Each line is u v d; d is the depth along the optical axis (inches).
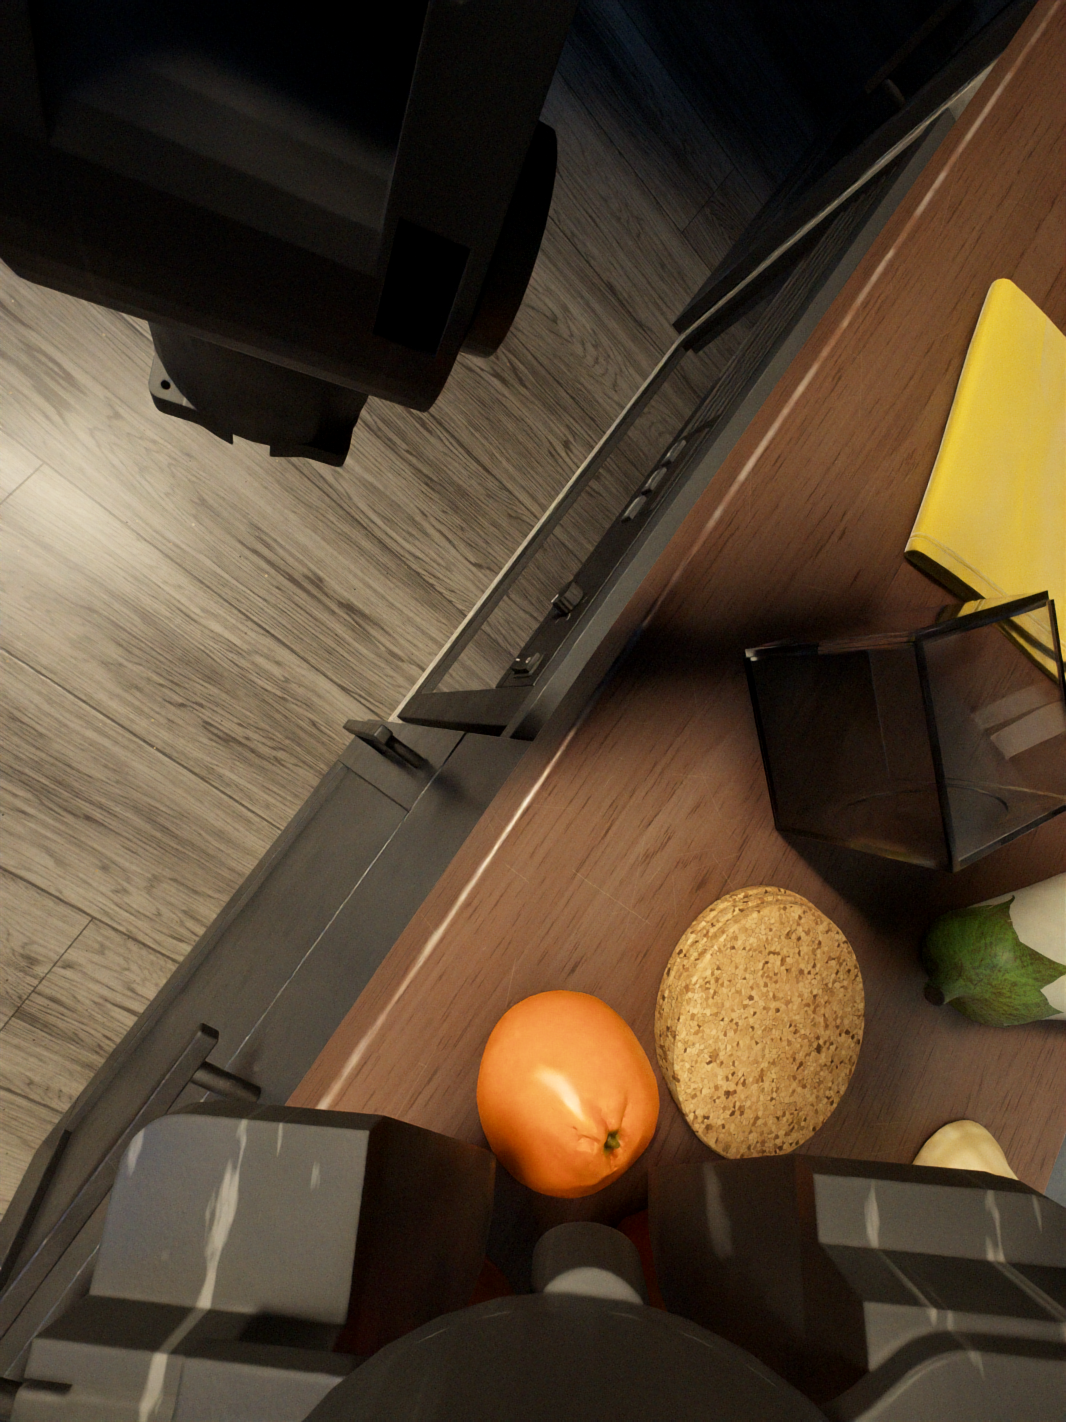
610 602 16.44
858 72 46.24
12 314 26.16
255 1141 2.82
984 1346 2.06
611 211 37.77
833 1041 10.27
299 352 3.86
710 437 18.46
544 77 2.78
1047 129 13.95
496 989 8.67
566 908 9.11
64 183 2.92
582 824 9.22
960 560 12.09
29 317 26.39
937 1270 2.42
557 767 9.06
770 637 10.68
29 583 26.37
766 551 10.65
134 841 27.85
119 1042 25.12
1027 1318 2.15
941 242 12.49
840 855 11.33
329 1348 2.45
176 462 28.55
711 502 10.69
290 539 30.48
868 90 23.89
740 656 10.42
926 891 12.26
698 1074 9.17
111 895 27.50
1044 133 13.90
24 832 26.28
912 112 22.94
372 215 3.17
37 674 26.47
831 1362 2.42
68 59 2.62
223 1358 2.17
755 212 42.27
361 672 31.81
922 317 12.26
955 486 12.06
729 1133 9.40
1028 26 14.67
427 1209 3.56
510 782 9.64
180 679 28.59
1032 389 13.08
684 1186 4.15
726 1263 3.46
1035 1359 2.02
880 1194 2.61
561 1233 2.12
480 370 34.41
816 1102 10.11
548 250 36.08
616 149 37.92
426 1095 8.28
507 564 31.68
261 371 5.60
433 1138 3.66
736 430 18.14
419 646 33.01
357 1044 8.02
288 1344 2.45
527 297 35.54
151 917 28.11
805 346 12.19
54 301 26.74
